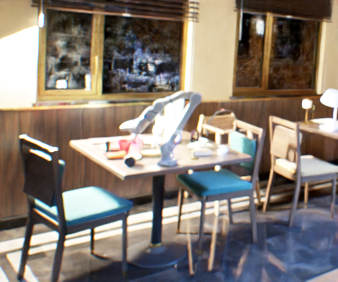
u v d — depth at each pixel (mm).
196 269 3111
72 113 3704
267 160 5154
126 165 2744
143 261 3123
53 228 2673
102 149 3090
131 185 4110
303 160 4264
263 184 5032
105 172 3939
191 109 2831
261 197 4615
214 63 4561
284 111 5241
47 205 2593
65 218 2614
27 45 3447
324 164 4184
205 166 2943
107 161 2822
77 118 3735
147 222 3812
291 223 3929
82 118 3770
